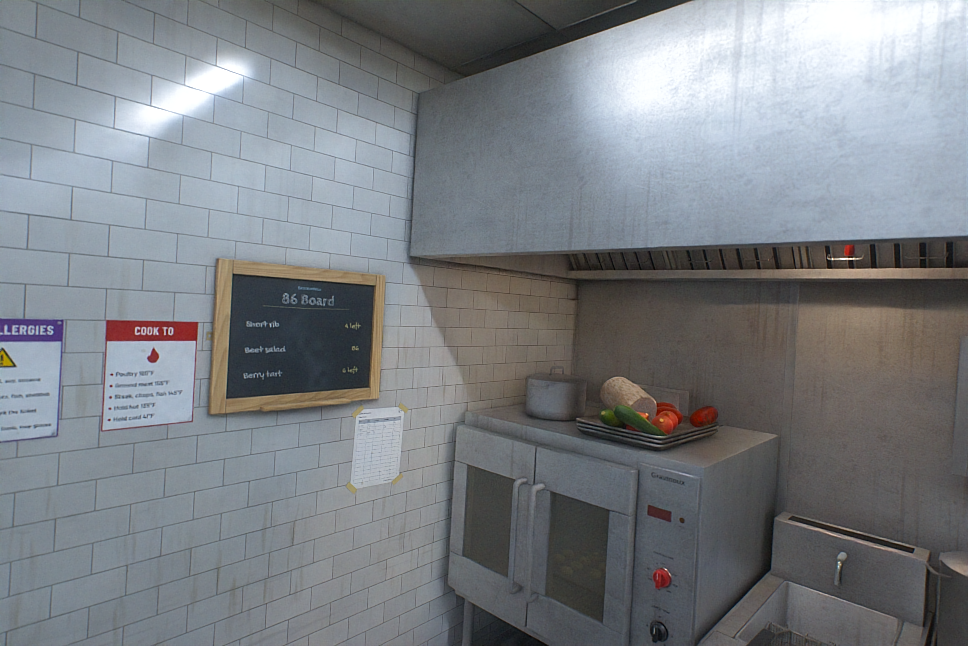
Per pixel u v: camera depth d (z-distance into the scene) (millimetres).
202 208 1547
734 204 1289
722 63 1318
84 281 1359
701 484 1618
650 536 1705
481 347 2411
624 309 2745
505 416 2212
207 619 1615
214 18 1548
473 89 1871
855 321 2101
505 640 2340
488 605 2087
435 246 1975
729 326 2406
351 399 1912
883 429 2034
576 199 1581
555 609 1885
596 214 1535
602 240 1520
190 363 1544
